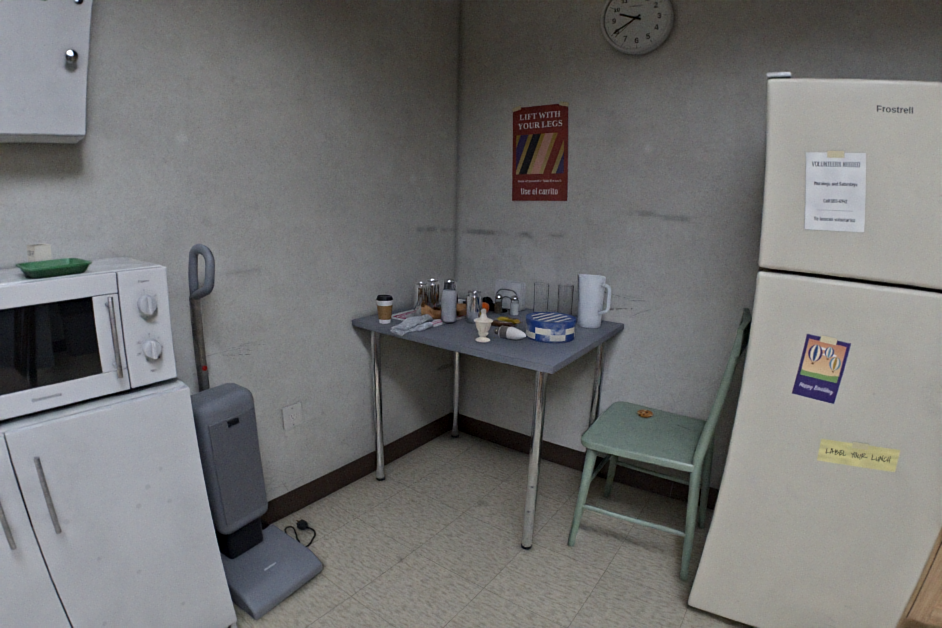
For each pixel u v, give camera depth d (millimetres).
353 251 1883
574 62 1902
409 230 2132
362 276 1940
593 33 1828
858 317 907
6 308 682
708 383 1755
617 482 2038
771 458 1062
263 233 1543
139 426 884
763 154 1518
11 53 753
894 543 871
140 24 1087
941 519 799
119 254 1163
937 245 780
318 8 1557
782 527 1051
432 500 1911
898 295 846
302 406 1765
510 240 2227
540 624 1251
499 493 1972
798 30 1358
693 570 1434
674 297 1802
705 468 1634
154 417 911
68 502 759
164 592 934
